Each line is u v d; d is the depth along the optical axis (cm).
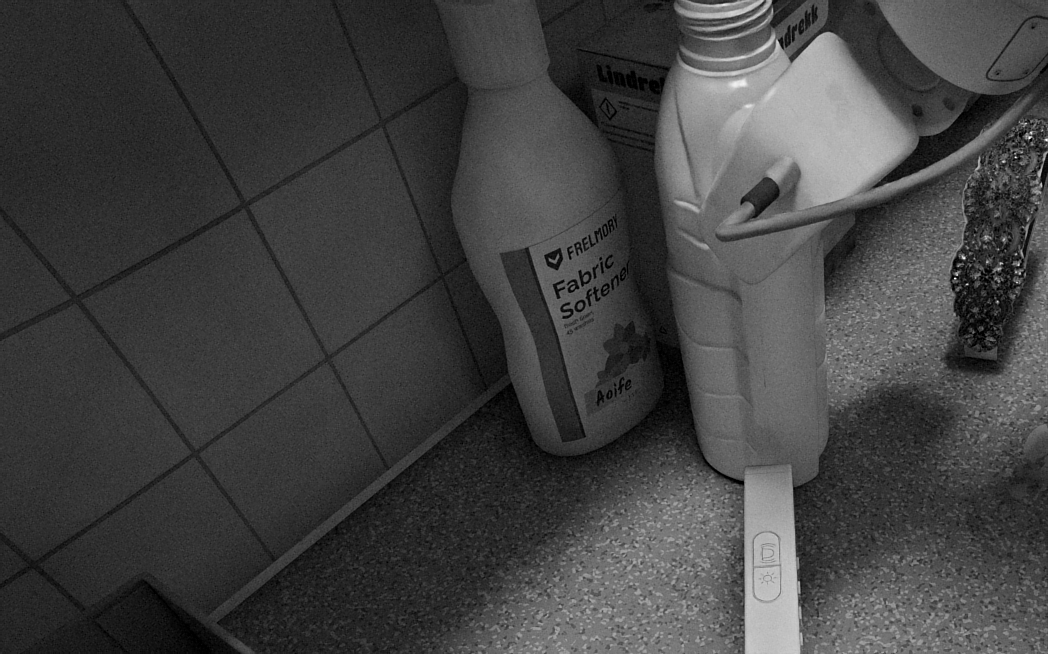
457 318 69.6
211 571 62.0
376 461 69.0
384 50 57.3
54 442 51.6
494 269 58.4
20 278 47.8
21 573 53.0
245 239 55.1
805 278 53.9
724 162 40.0
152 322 52.9
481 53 51.2
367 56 56.6
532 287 59.6
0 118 45.5
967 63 37.4
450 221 65.7
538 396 65.9
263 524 63.6
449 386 71.6
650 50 59.3
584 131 57.4
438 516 68.0
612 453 70.7
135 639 49.4
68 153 47.5
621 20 61.9
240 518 62.1
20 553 52.5
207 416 57.5
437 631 62.0
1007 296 67.2
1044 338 75.1
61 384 50.7
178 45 49.2
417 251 64.6
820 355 62.3
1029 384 72.2
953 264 66.7
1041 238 82.7
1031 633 59.1
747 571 51.9
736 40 46.9
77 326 50.3
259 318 57.6
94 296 50.3
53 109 46.6
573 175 57.2
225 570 62.8
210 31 50.1
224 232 54.0
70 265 49.0
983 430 69.7
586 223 59.2
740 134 38.9
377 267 62.6
